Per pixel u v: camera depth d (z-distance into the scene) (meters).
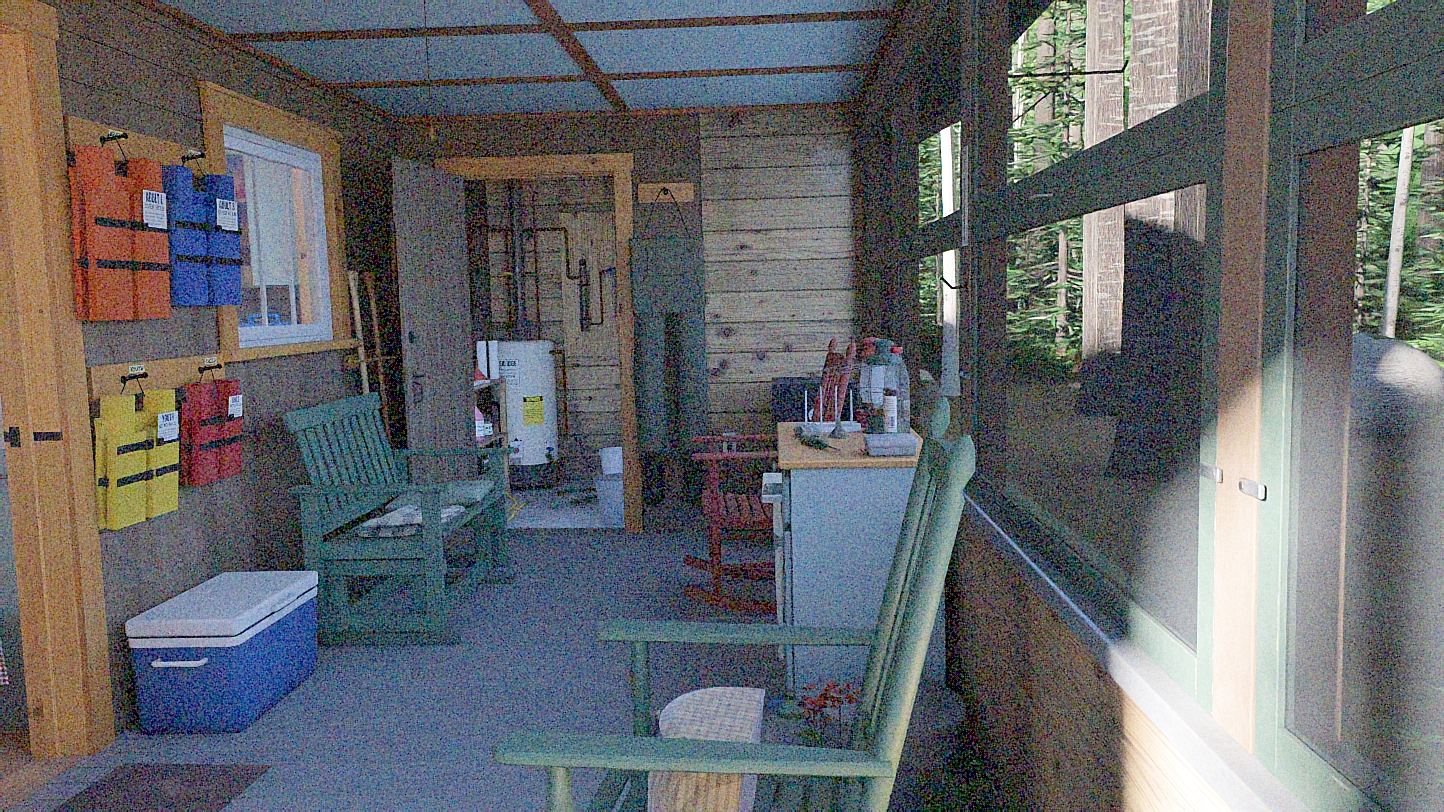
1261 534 1.033
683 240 5.410
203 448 3.495
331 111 4.784
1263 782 1.011
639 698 1.947
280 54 4.141
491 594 4.566
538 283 7.334
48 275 2.899
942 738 2.359
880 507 2.681
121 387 3.171
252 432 4.005
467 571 4.506
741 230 5.535
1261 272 1.021
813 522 2.694
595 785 2.742
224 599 3.316
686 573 4.829
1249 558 1.056
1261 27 1.012
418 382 4.938
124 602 3.217
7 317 2.911
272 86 4.228
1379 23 0.824
